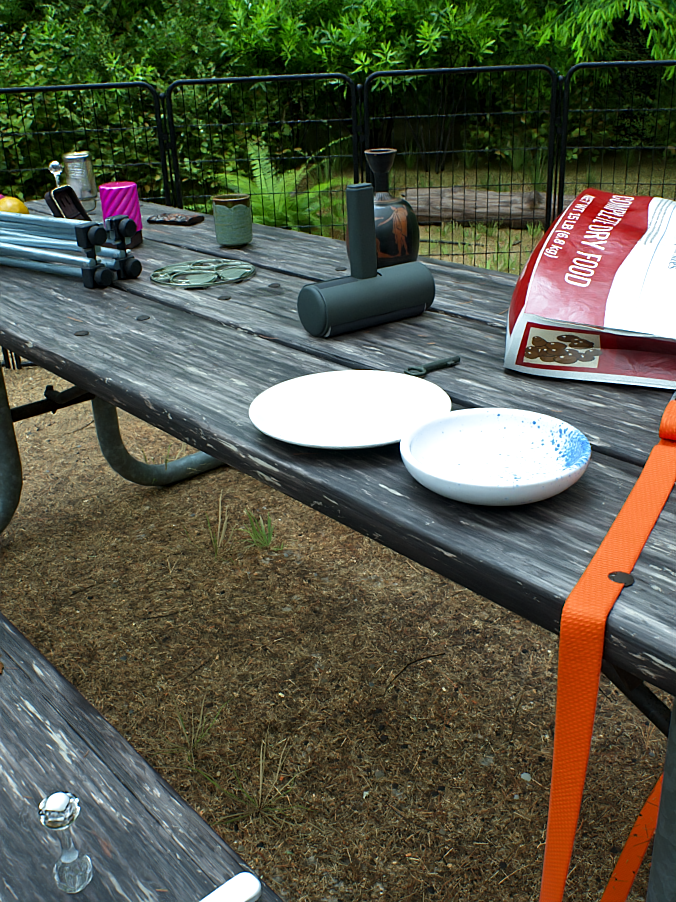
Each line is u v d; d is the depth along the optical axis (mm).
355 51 5809
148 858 860
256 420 936
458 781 1527
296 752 1604
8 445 2209
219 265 1626
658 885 956
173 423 1038
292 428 947
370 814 1471
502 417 889
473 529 761
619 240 1109
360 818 1464
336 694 1739
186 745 1631
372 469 870
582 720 673
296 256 1707
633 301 1030
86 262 1531
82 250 1523
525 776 1526
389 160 1449
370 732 1642
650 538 733
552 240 1121
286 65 6134
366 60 5818
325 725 1663
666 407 896
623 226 1144
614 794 1487
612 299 1037
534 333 1046
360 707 1703
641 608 648
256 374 1125
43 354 1268
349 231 1236
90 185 2421
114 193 1781
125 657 1867
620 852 1384
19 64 5939
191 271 1596
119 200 1787
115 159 5846
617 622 635
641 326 1005
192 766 1584
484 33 5730
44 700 1072
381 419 962
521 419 883
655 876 958
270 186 5502
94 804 923
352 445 867
